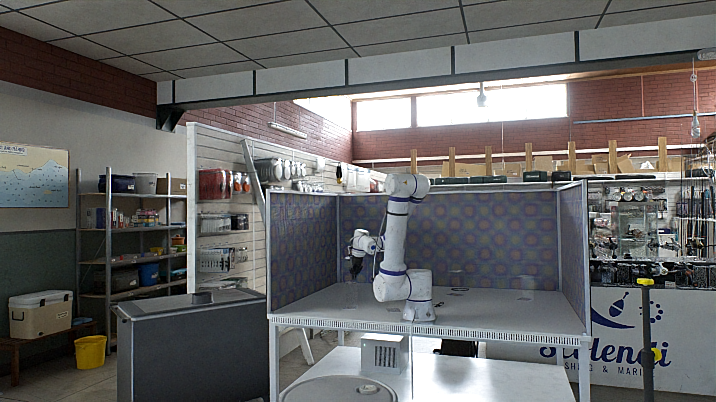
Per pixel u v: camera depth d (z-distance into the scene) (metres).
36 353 4.370
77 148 4.841
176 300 3.163
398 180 2.485
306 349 4.277
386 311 2.954
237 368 3.105
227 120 7.504
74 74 4.826
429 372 3.391
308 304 3.204
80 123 4.882
